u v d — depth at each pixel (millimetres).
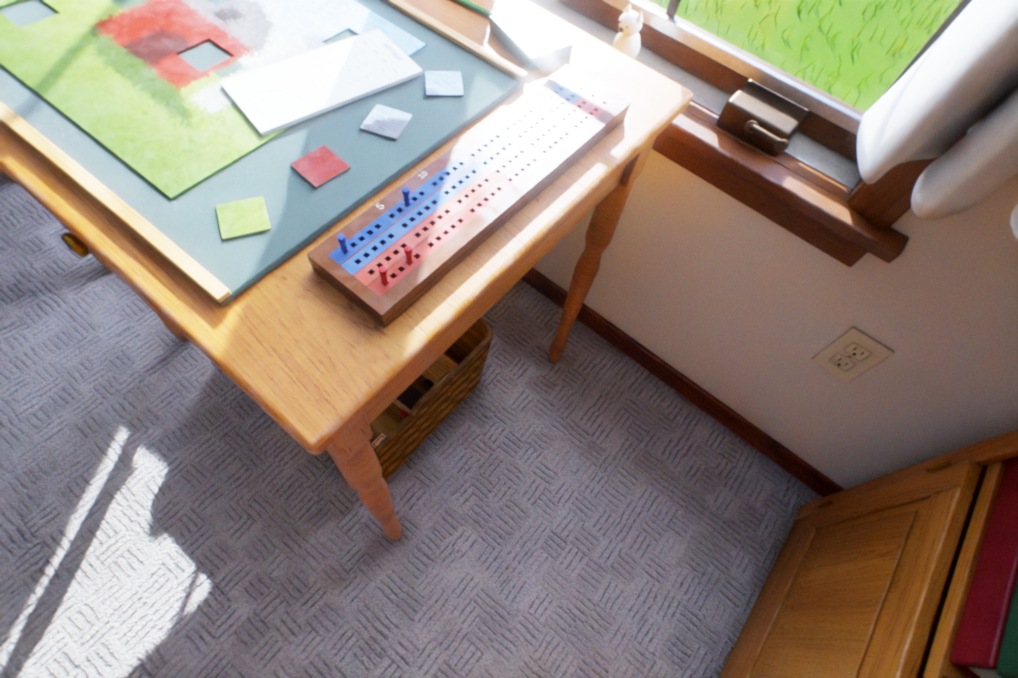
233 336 430
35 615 927
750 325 984
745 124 721
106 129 510
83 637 917
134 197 478
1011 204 611
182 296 443
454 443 1144
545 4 887
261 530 1023
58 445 1063
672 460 1174
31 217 1318
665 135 818
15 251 1267
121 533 998
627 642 991
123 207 464
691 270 988
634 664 975
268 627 947
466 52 630
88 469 1047
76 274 1253
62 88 530
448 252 465
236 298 447
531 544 1059
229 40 592
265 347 428
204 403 1133
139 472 1053
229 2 625
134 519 1011
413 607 984
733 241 884
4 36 556
